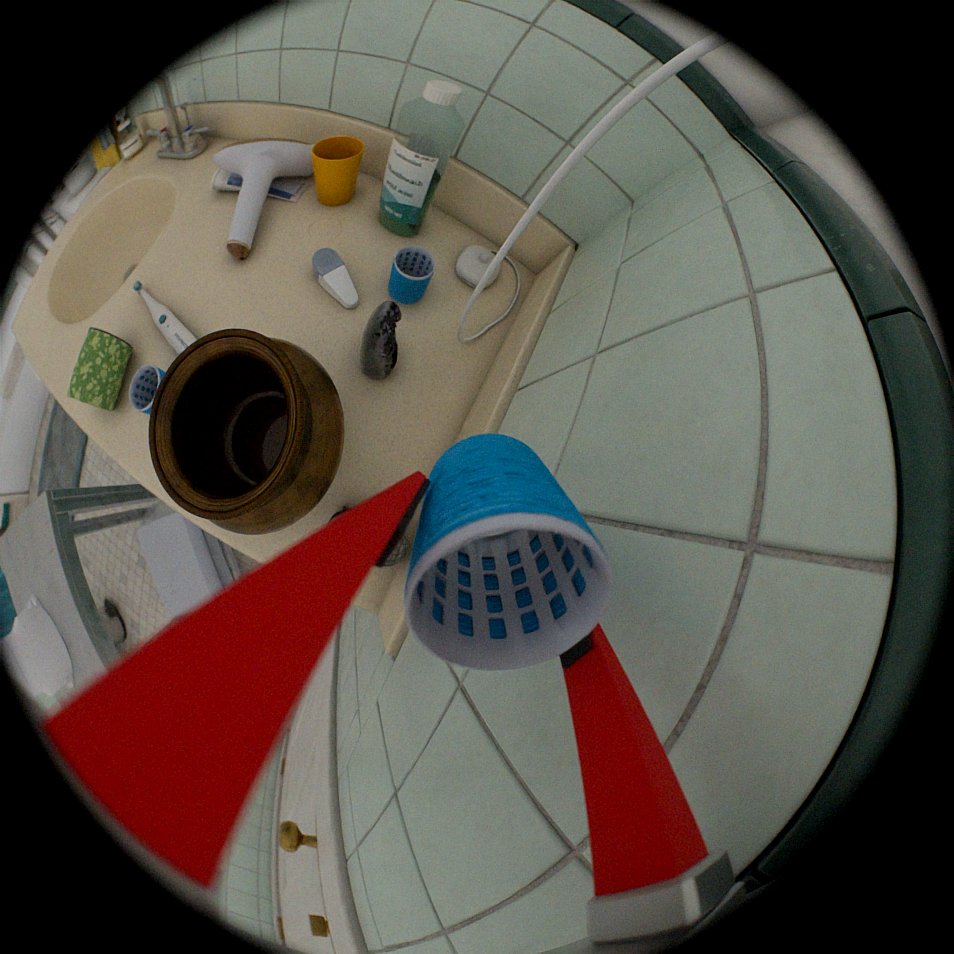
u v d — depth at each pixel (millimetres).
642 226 175
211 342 135
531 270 389
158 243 172
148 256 168
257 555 268
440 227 335
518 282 378
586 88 102
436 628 71
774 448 56
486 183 266
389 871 75
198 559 664
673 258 127
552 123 160
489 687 122
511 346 322
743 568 56
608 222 252
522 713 97
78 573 161
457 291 348
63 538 141
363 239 297
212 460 219
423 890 54
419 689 176
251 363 222
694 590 66
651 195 177
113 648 187
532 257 363
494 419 271
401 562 319
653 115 98
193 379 141
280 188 233
